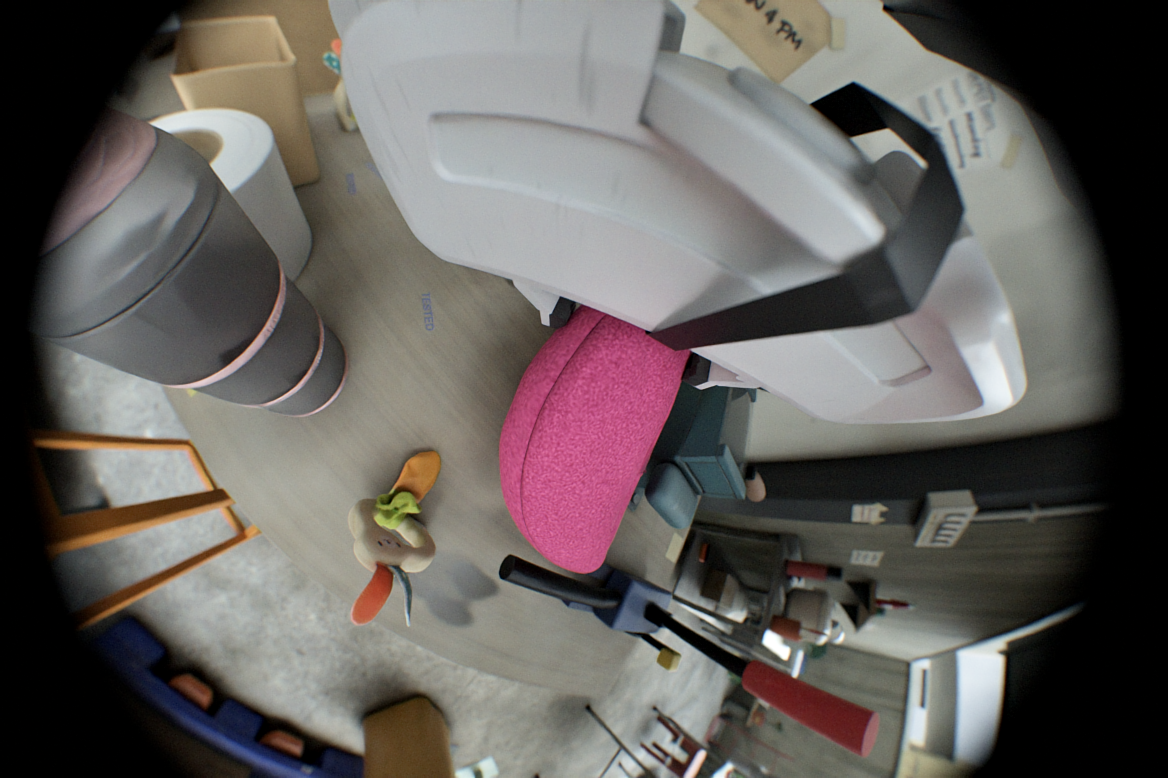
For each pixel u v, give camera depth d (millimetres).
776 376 64
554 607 210
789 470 556
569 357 105
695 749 691
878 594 576
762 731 1142
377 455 158
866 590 581
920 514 229
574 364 101
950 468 194
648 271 50
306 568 101
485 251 63
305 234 125
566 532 119
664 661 169
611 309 71
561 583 164
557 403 102
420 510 154
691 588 1051
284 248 104
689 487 194
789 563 729
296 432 122
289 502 107
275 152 61
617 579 229
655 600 224
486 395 227
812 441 492
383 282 183
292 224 103
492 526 200
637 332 98
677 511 178
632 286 57
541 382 107
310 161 116
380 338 176
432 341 205
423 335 201
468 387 218
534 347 272
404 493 141
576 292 69
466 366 221
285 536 99
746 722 1222
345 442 145
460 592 166
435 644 137
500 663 160
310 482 121
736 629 1683
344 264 160
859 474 379
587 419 103
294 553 99
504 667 160
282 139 79
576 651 207
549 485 110
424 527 159
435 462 177
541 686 170
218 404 83
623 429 116
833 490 412
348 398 152
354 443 149
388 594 76
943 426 217
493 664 156
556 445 104
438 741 333
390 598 132
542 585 153
